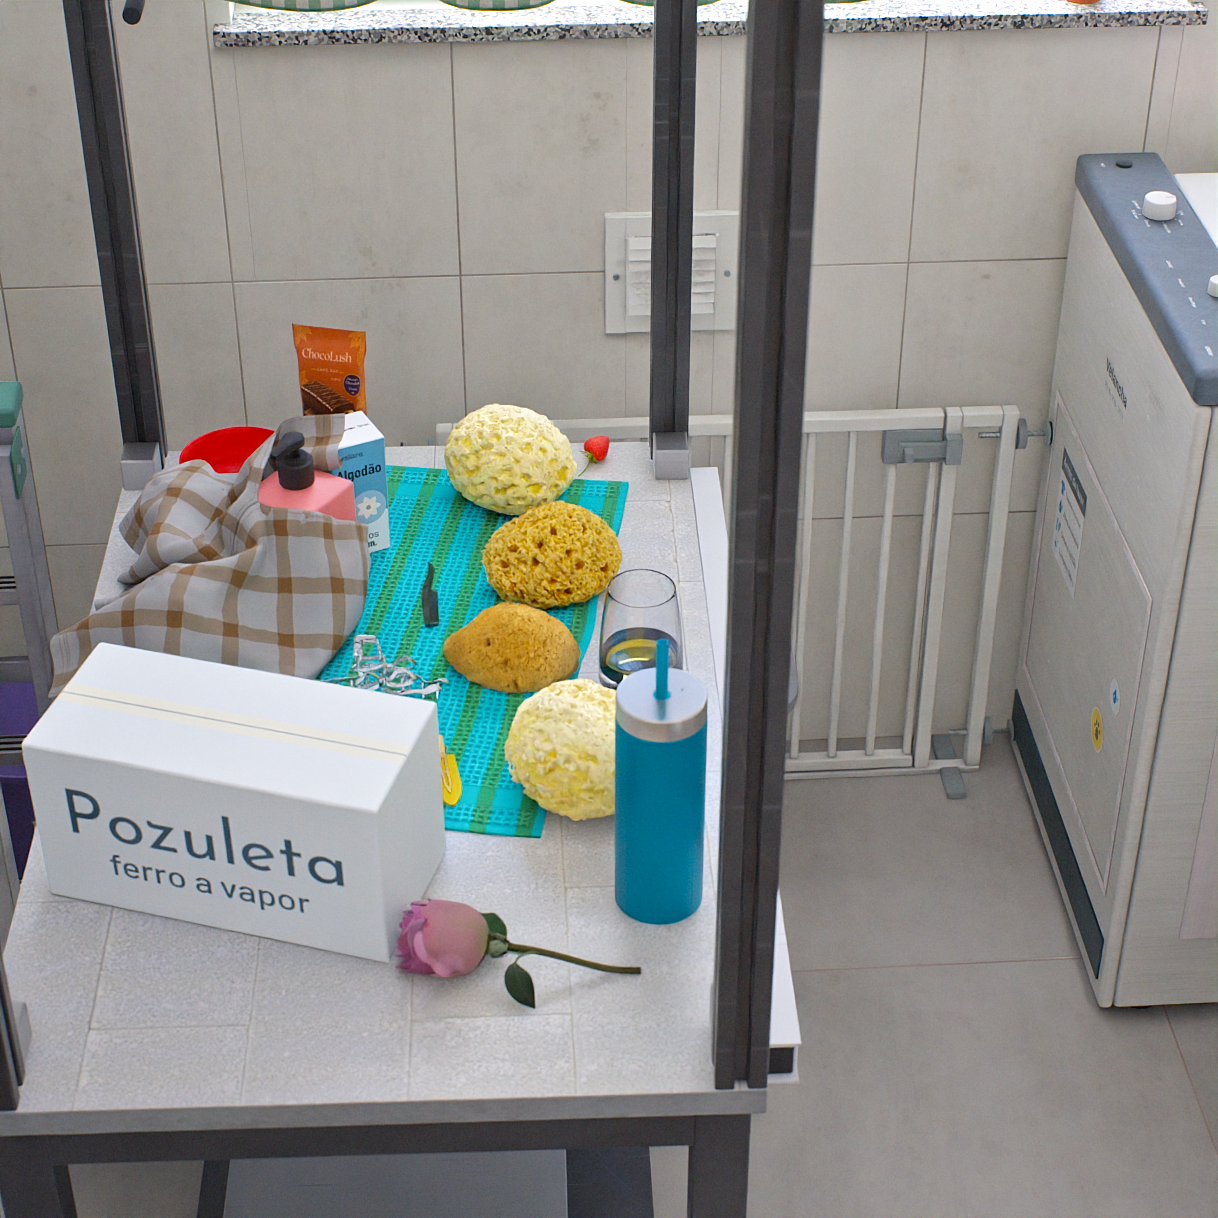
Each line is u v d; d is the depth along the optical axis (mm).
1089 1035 3040
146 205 2983
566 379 3169
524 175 2996
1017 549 3379
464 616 2246
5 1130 1733
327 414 2232
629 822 1842
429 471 2466
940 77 2959
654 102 2268
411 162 2975
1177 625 2696
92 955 1860
